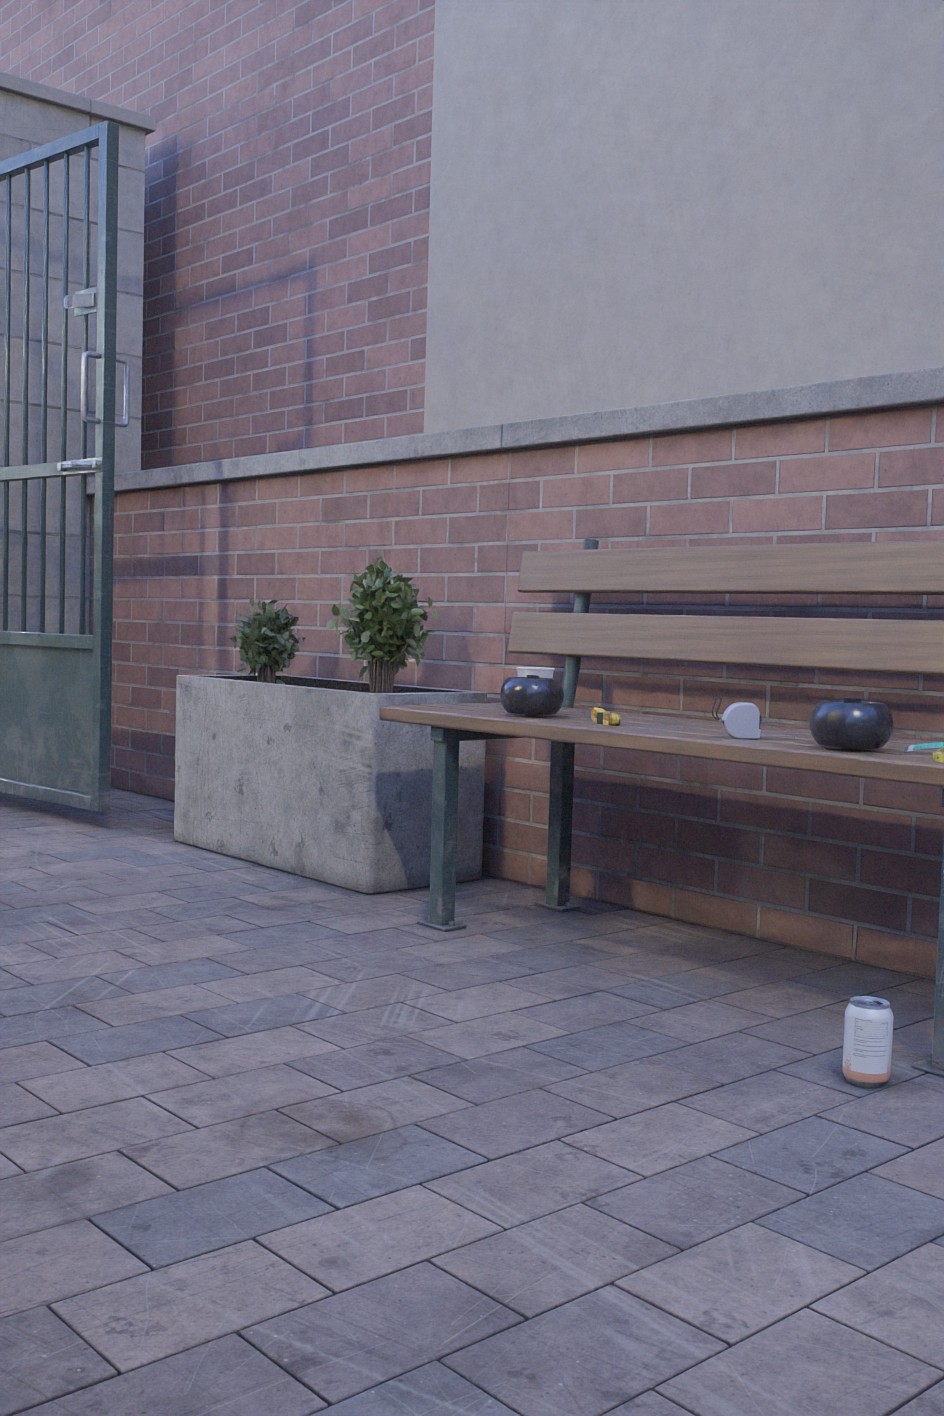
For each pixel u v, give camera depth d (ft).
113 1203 4.804
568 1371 3.807
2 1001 7.218
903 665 7.848
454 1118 5.707
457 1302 4.174
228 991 7.539
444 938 8.941
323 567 12.835
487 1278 4.330
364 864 10.271
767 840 9.104
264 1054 6.478
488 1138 5.497
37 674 13.503
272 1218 4.718
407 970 8.097
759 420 8.999
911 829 8.307
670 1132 5.627
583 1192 5.010
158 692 15.240
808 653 8.337
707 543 9.432
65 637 13.047
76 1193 4.877
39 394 15.889
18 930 8.826
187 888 10.322
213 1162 5.179
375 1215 4.762
